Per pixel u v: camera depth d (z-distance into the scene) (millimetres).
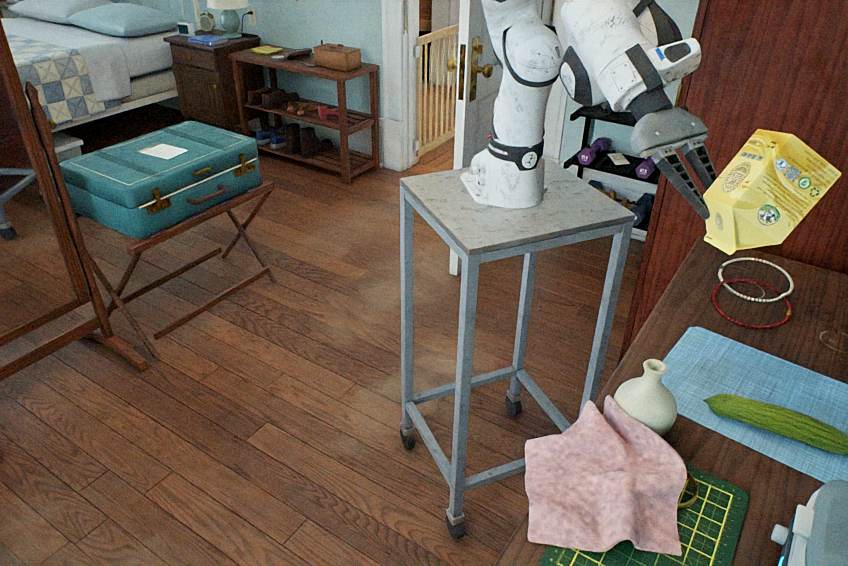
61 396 2224
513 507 1860
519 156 1378
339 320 2620
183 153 2323
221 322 2598
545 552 711
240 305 2701
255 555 1719
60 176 2046
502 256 1324
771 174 743
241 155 2398
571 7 899
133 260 2183
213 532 1777
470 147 2641
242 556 1716
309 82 4047
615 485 755
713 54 1262
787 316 1095
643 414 816
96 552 1720
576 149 3241
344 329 2569
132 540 1753
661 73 851
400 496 1887
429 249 3121
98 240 3153
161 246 3111
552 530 729
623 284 2879
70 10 4265
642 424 812
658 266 1528
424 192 1499
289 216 3398
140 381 2294
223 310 2669
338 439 2073
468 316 1368
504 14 1280
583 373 2363
